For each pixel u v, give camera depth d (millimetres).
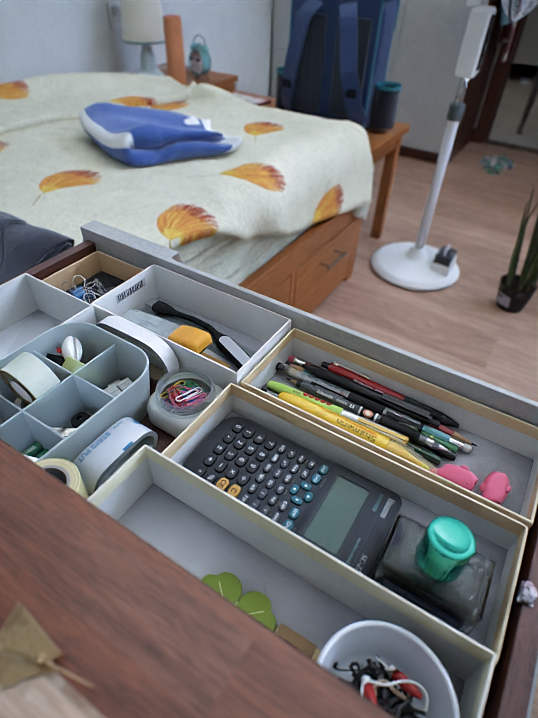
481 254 1959
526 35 4106
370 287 1753
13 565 218
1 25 1579
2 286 501
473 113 2808
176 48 1771
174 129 1113
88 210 945
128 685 185
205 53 1918
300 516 350
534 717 797
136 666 190
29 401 408
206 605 207
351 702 183
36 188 1010
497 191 2452
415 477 358
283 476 375
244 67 2700
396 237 2049
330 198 1352
